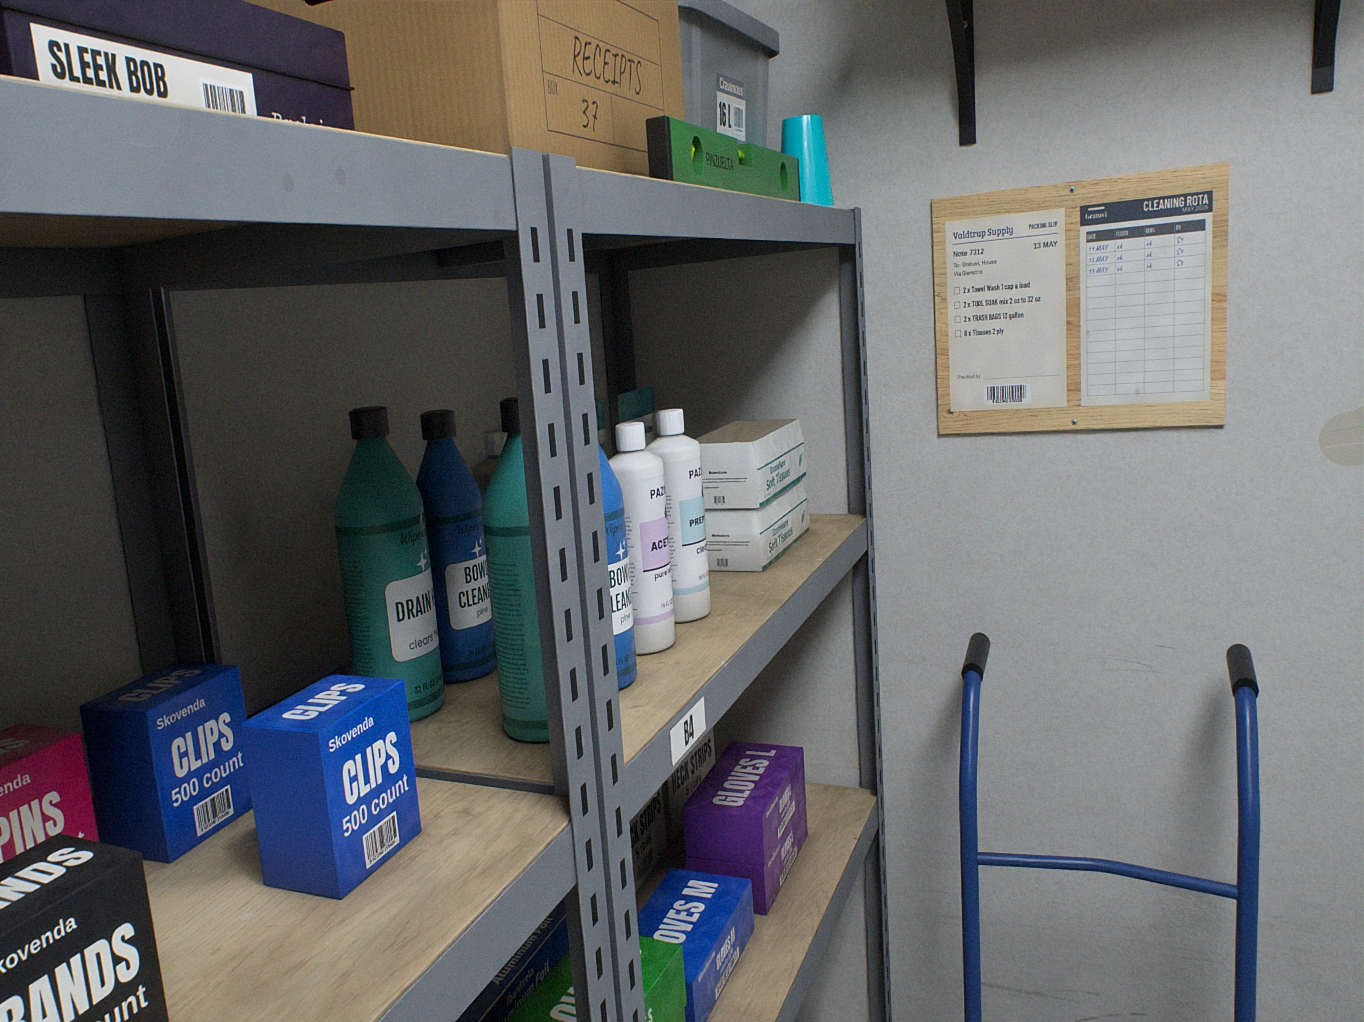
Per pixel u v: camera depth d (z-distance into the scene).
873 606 1.625
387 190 0.555
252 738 0.672
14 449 0.806
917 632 1.636
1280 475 1.386
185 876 0.716
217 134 0.450
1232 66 1.327
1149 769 1.525
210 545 0.981
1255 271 1.356
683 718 0.928
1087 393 1.461
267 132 0.476
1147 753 1.522
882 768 1.688
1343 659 1.394
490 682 1.040
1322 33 1.259
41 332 0.826
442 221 0.600
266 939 0.631
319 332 1.114
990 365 1.510
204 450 0.974
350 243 0.773
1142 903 1.564
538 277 0.694
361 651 0.939
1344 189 1.301
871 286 1.570
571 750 0.737
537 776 0.818
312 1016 0.555
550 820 0.745
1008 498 1.541
